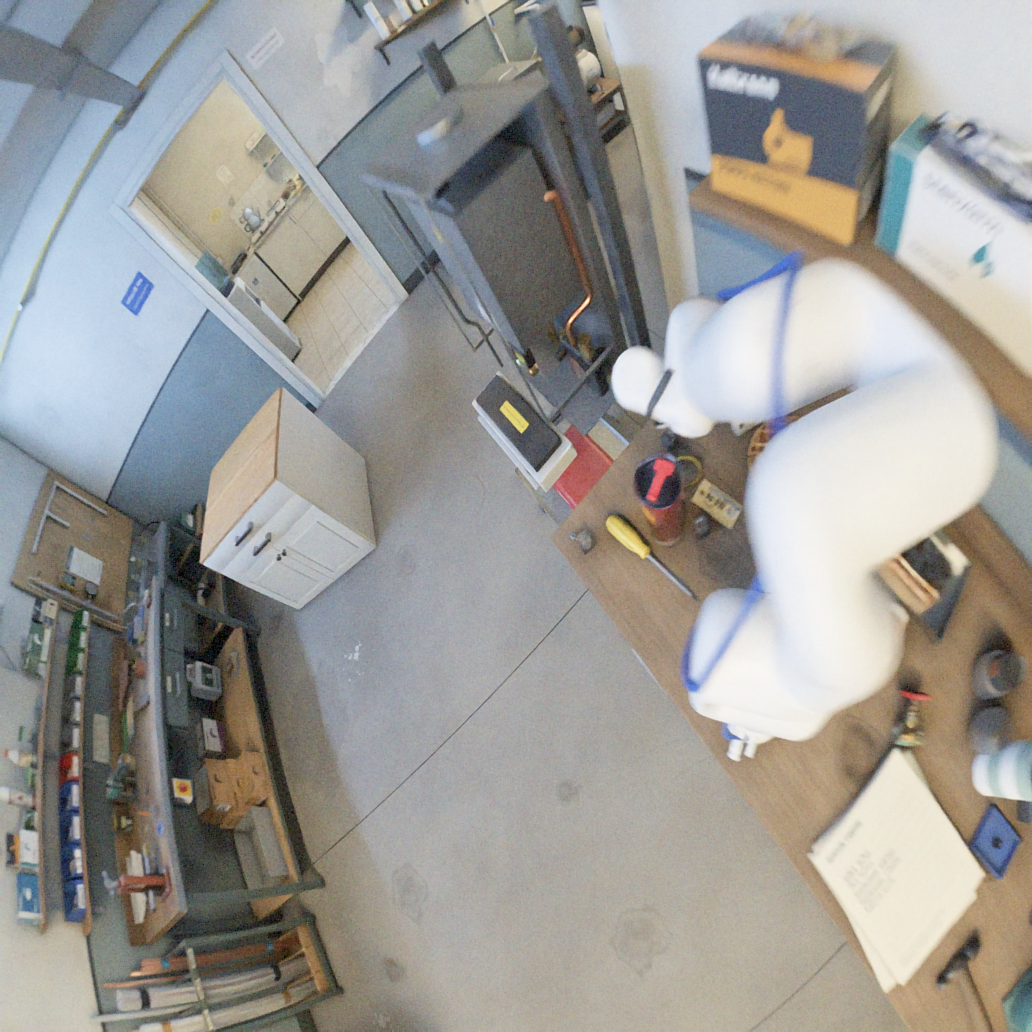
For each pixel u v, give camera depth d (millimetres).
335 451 2431
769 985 839
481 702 1769
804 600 169
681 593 730
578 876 1316
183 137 3065
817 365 222
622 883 1237
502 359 2466
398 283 3185
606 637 1621
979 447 127
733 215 410
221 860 1764
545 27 430
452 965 1351
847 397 179
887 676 490
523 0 2267
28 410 1730
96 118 1250
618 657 1569
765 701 290
